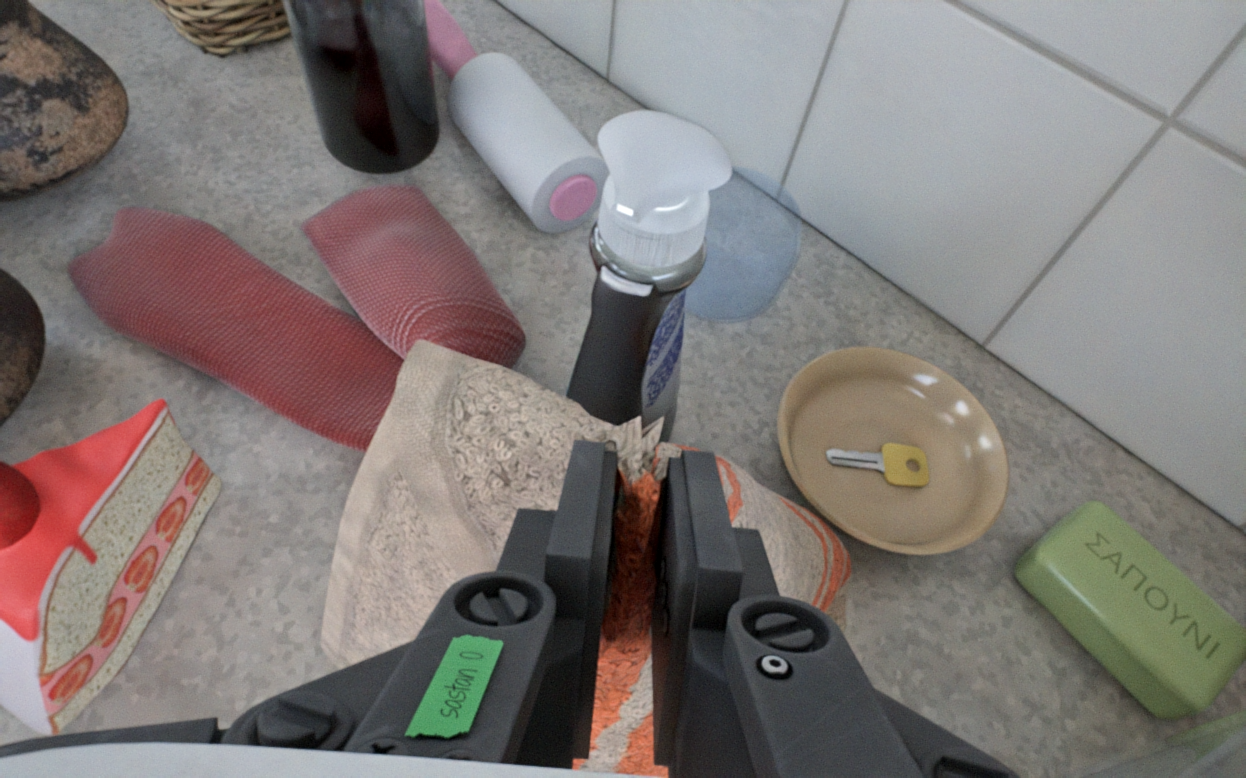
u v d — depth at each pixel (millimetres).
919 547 322
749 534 111
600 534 93
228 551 318
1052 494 378
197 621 302
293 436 350
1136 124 307
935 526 348
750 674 72
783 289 432
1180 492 387
